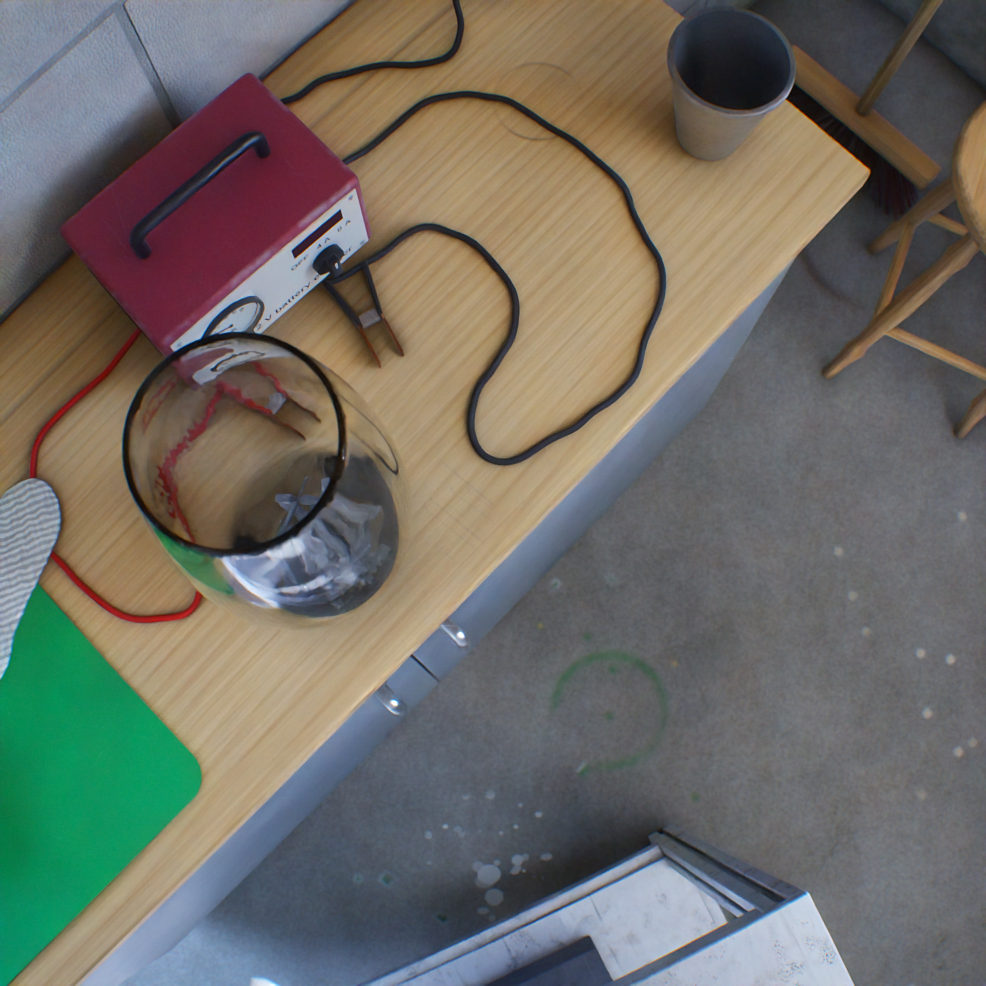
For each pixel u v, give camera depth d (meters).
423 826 1.763
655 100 1.031
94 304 0.996
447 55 1.037
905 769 1.767
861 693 1.795
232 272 0.872
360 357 0.982
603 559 1.848
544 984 1.473
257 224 0.880
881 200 1.953
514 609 1.833
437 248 1.002
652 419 1.292
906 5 2.014
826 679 1.801
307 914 1.735
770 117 1.026
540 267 0.997
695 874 1.339
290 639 0.932
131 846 0.893
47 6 0.750
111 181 0.978
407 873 1.747
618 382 0.974
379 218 1.009
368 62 1.043
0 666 0.921
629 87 1.034
